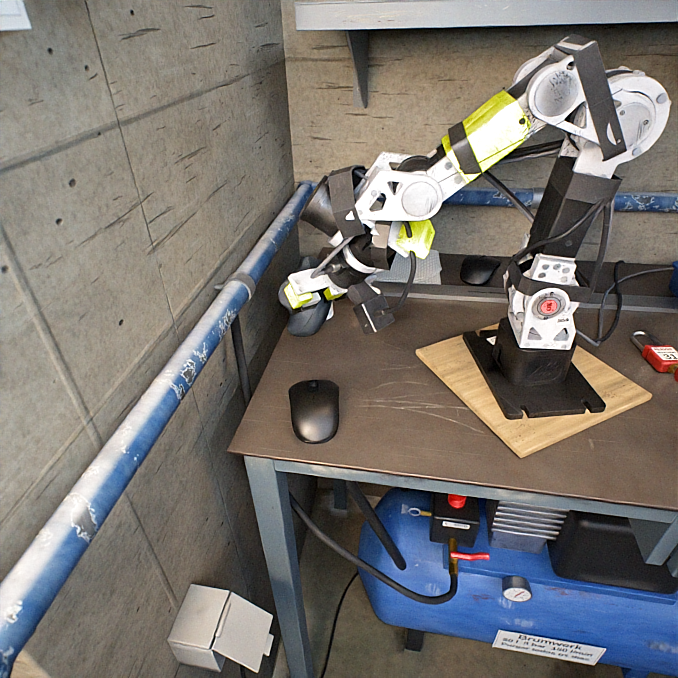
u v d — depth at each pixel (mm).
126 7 398
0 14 246
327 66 835
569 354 582
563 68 404
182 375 454
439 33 777
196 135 539
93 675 430
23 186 310
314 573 1331
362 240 535
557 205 489
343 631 1206
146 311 467
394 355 699
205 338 502
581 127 434
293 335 749
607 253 940
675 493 492
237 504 784
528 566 902
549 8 531
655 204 823
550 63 436
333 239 532
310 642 1187
